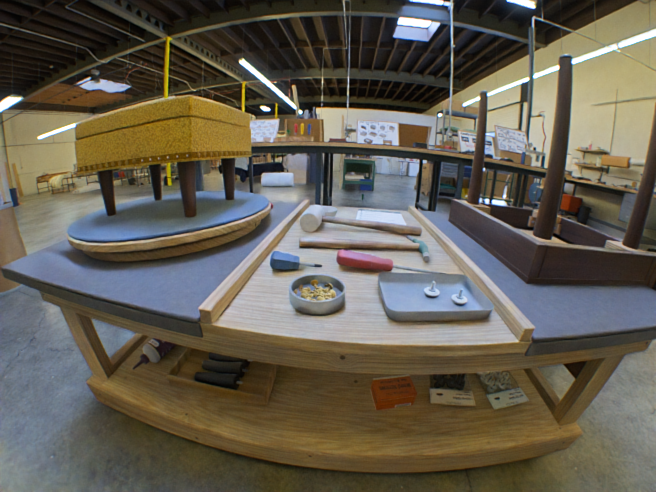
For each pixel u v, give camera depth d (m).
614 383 0.629
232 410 0.548
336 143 1.943
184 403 0.543
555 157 0.344
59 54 4.572
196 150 0.453
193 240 0.452
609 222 3.278
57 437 0.441
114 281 0.352
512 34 4.410
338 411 0.569
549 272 0.373
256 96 16.106
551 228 0.378
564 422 0.439
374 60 8.582
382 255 0.526
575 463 0.418
